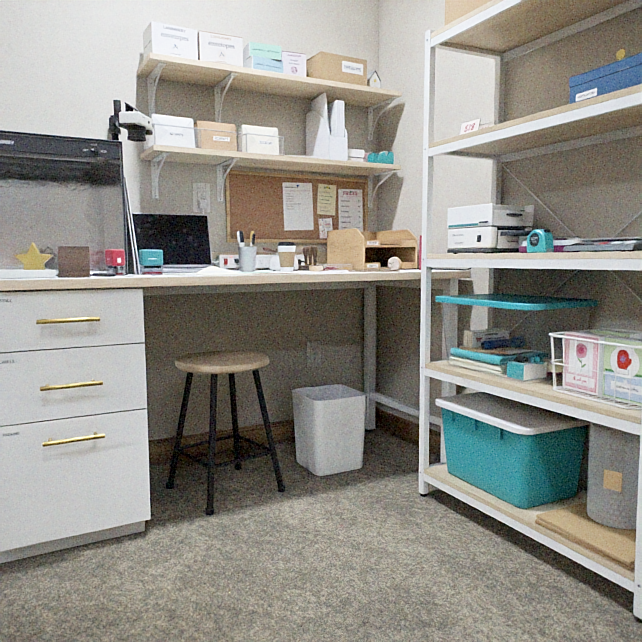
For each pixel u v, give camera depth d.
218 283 1.746
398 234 2.502
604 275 1.732
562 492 1.736
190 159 2.237
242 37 2.379
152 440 2.353
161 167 2.277
